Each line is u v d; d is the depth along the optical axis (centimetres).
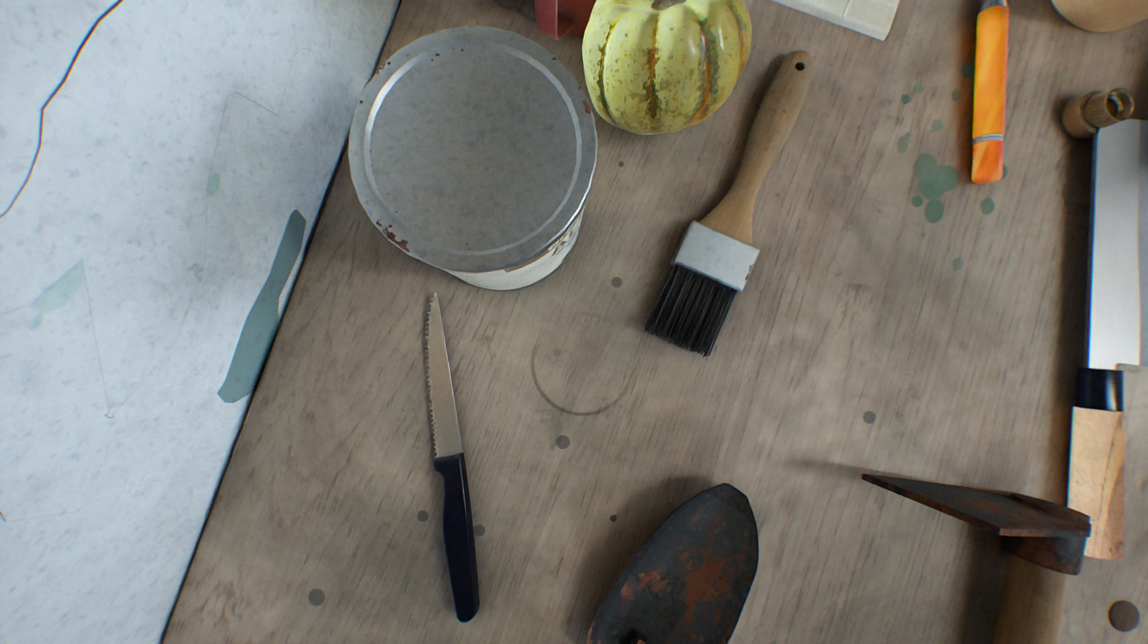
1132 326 31.3
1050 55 33.2
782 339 32.3
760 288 32.5
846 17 32.6
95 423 21.4
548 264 27.0
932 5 33.3
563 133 20.9
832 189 32.8
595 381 32.2
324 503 31.8
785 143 32.9
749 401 32.2
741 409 32.1
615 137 32.9
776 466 32.0
